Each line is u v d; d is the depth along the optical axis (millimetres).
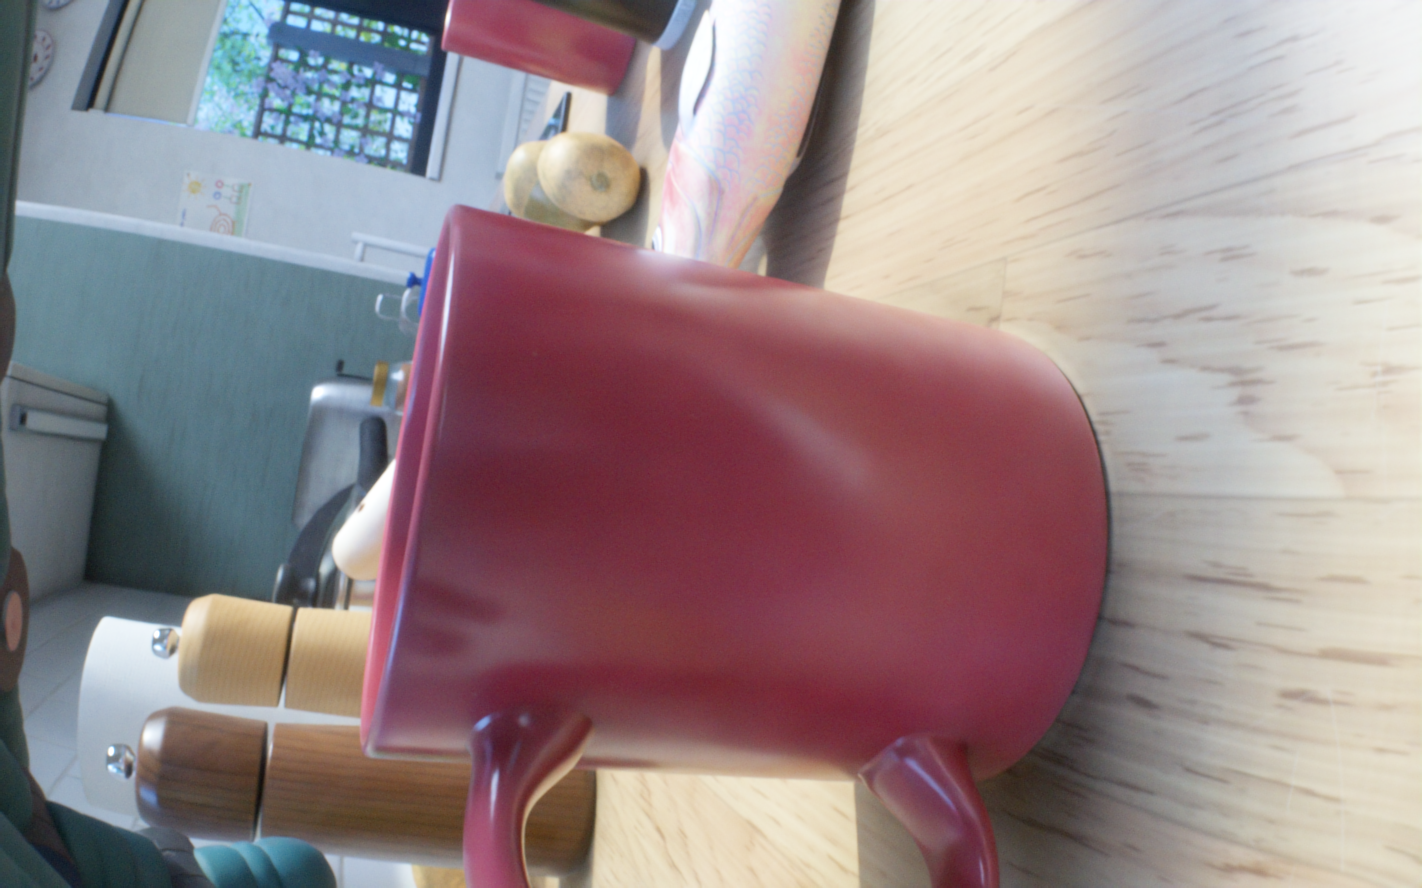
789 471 123
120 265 1646
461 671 115
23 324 1580
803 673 127
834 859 198
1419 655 88
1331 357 109
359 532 471
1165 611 128
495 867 108
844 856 194
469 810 116
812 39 247
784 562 122
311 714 508
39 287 1592
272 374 1730
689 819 274
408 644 111
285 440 1733
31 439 1203
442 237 154
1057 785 142
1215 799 114
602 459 115
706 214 249
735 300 135
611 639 118
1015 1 184
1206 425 127
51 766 662
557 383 115
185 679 403
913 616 129
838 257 241
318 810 332
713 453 120
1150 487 135
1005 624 134
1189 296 133
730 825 248
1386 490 98
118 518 1634
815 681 128
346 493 1226
